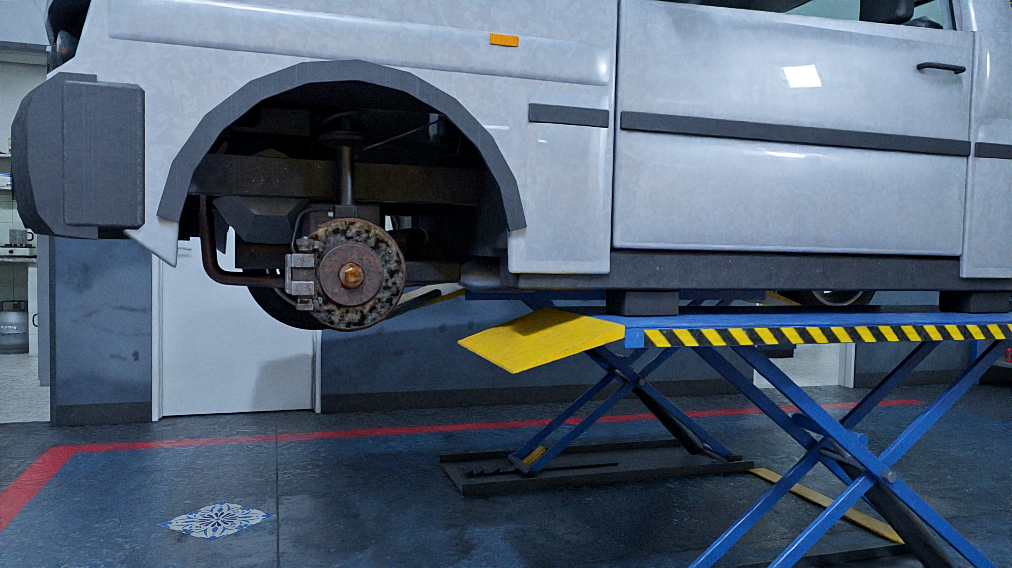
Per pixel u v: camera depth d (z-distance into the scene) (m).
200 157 1.477
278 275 2.424
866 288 2.053
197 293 4.365
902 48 2.020
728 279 1.910
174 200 1.467
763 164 1.899
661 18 1.788
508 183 1.680
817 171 1.953
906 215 2.053
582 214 1.750
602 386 3.628
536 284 1.746
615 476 3.307
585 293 3.190
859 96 1.981
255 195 1.824
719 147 1.858
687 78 1.817
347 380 4.559
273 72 1.511
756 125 1.880
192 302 4.359
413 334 4.672
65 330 4.066
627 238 1.794
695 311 2.064
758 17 1.877
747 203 1.890
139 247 4.158
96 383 4.128
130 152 1.439
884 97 2.007
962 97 2.093
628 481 3.330
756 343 1.762
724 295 3.408
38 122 1.395
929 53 2.049
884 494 2.182
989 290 2.202
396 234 2.424
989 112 2.131
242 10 1.495
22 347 6.567
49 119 1.400
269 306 2.945
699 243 1.859
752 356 1.886
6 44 3.904
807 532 2.007
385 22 1.586
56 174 1.409
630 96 1.775
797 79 1.916
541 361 1.594
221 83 1.495
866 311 2.203
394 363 4.644
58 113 1.404
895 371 2.353
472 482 3.224
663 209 1.816
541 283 1.750
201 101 1.485
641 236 1.805
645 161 1.794
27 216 1.490
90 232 1.432
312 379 4.598
